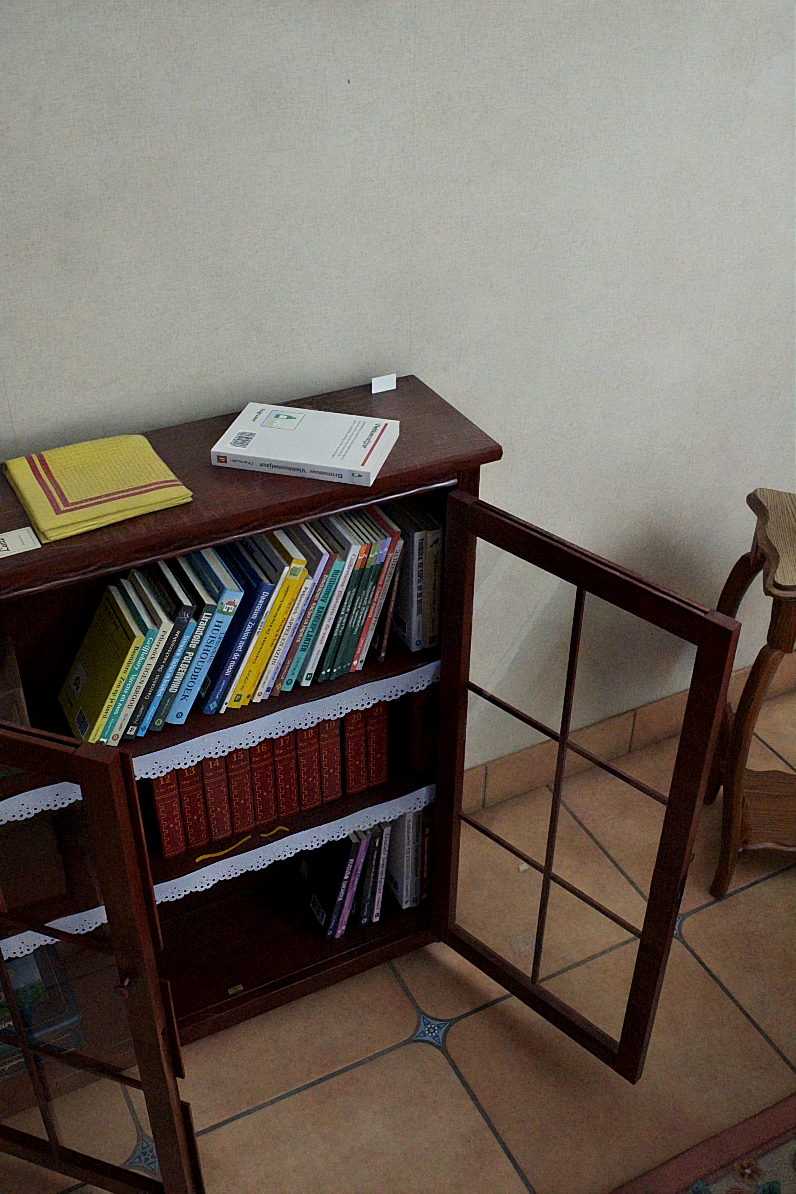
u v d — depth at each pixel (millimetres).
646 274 1737
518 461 1810
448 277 1582
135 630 1432
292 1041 1805
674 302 1790
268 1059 1779
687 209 1709
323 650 1589
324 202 1444
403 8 1363
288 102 1358
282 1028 1824
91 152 1286
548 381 1755
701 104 1625
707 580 2177
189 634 1460
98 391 1434
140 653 1436
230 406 1530
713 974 1912
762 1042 1808
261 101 1343
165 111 1299
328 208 1450
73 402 1427
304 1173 1633
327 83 1368
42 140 1255
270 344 1510
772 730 2394
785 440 2076
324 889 1897
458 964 1925
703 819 2192
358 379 1599
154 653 1447
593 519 1952
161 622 1432
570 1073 1764
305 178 1416
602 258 1684
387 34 1370
